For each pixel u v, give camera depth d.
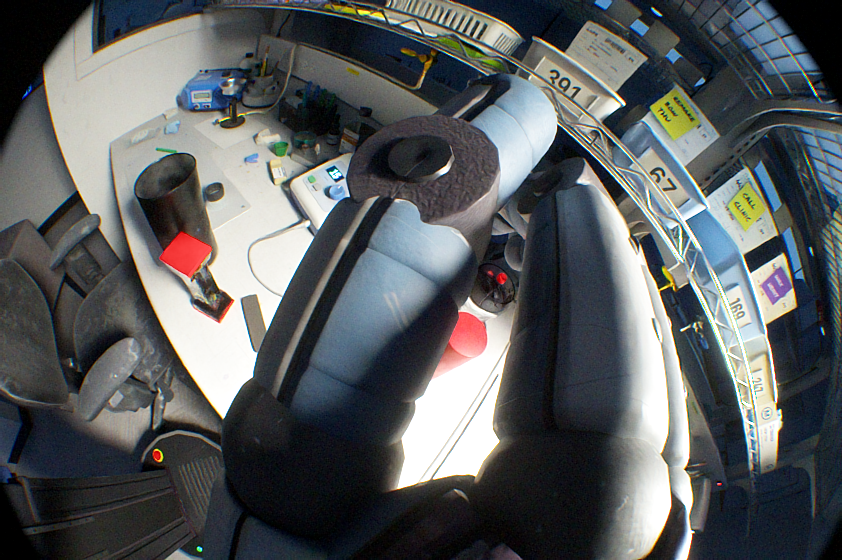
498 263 0.674
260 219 0.450
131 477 0.306
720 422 0.747
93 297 0.372
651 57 0.324
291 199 0.501
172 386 0.804
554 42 1.811
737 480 0.455
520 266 0.075
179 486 0.510
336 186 0.451
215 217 0.404
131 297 0.458
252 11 0.352
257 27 0.441
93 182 0.316
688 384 0.482
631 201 0.401
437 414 0.437
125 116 0.288
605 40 0.172
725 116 0.175
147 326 0.467
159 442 0.537
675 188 0.169
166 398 0.508
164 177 0.228
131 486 0.286
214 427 0.838
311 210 0.450
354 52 0.797
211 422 0.840
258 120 0.570
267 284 0.408
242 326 0.362
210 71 0.466
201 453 0.610
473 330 0.280
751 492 0.199
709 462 0.520
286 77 0.598
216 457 0.632
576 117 0.192
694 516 0.414
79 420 0.406
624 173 0.201
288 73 0.547
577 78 0.161
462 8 0.210
